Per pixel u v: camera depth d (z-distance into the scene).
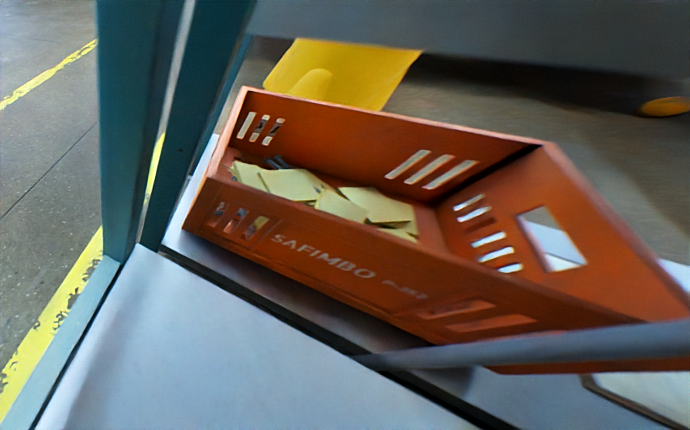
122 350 0.276
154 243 0.460
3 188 0.793
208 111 0.231
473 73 1.032
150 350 0.274
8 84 1.316
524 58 0.123
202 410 0.238
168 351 0.272
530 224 0.423
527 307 0.231
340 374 0.248
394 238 0.262
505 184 0.355
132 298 0.313
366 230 0.270
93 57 1.477
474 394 0.291
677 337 0.132
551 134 0.764
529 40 0.119
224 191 0.342
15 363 0.473
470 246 0.365
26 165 0.860
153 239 0.452
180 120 0.255
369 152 0.447
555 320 0.225
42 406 0.261
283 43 1.395
